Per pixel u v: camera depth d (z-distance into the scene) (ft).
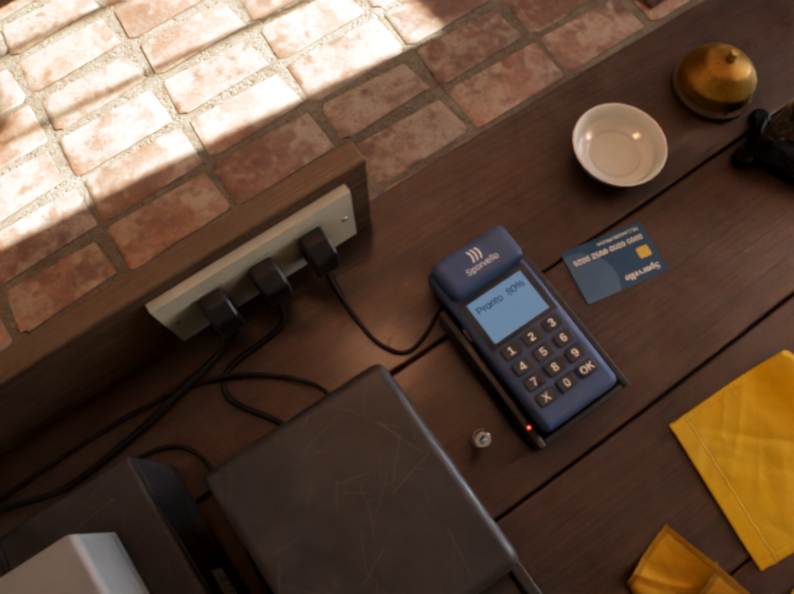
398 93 5.748
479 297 1.872
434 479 1.422
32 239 5.346
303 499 1.410
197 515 1.748
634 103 2.218
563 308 1.897
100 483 1.498
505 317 1.854
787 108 1.956
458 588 1.354
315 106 5.721
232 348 1.965
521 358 1.819
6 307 5.179
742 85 2.092
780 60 2.277
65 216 5.408
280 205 1.673
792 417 1.882
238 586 1.682
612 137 2.155
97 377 1.827
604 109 2.124
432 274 1.900
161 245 5.323
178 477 1.808
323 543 1.382
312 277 2.032
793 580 1.755
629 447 1.872
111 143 5.614
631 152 2.138
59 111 5.719
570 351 1.817
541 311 1.859
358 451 1.440
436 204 2.104
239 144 5.611
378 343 1.955
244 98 5.741
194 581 1.435
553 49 5.892
